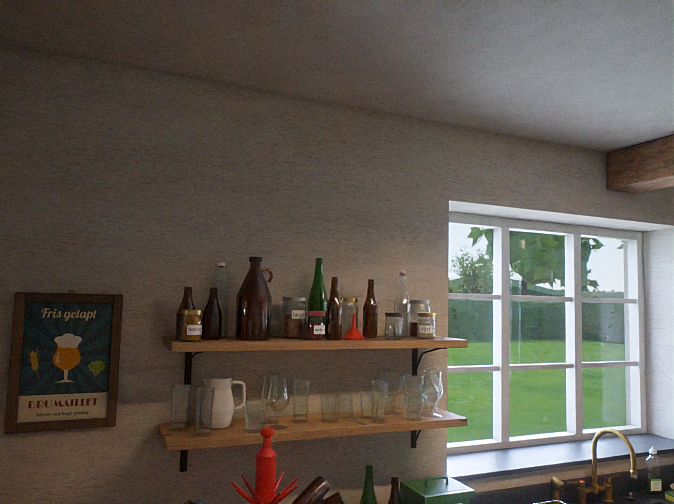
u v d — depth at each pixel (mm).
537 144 2658
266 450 1602
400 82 1993
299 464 2069
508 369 2819
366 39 1668
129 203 1887
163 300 1911
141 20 1587
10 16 1583
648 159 2611
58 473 1746
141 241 1895
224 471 1955
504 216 2842
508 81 1958
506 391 2805
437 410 2220
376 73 1918
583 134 2550
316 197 2170
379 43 1692
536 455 2658
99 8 1525
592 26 1554
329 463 2117
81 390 1777
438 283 2374
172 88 1972
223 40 1699
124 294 1861
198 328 1728
